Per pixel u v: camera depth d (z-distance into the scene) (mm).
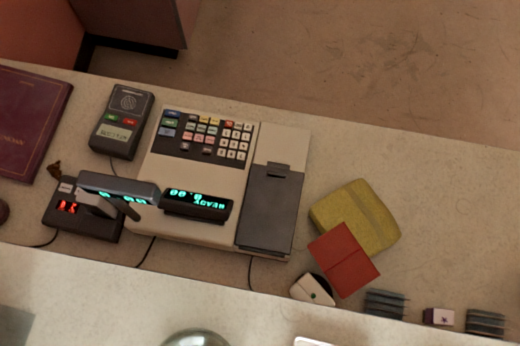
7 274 874
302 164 1190
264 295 865
